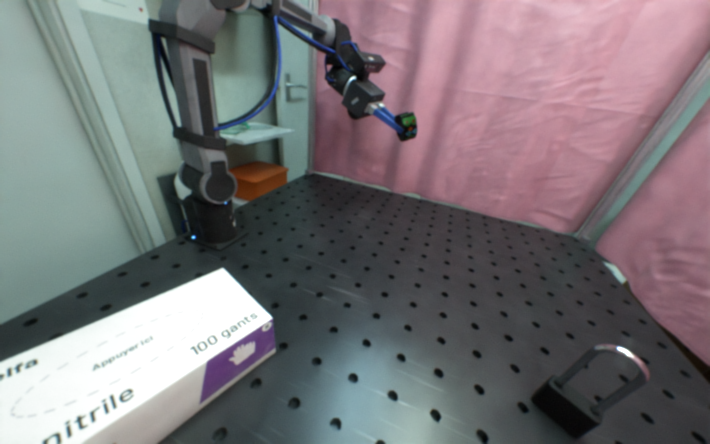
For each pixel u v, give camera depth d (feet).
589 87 1.878
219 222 1.507
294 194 2.397
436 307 1.351
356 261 1.613
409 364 1.050
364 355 1.061
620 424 0.946
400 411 0.893
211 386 0.815
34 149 2.588
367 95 1.814
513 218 2.490
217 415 0.817
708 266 1.294
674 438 0.927
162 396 0.679
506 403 0.962
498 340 1.213
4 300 2.696
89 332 0.782
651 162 5.059
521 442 0.856
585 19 1.698
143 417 0.661
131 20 2.806
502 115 2.139
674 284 1.435
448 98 2.237
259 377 0.933
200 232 1.581
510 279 1.649
